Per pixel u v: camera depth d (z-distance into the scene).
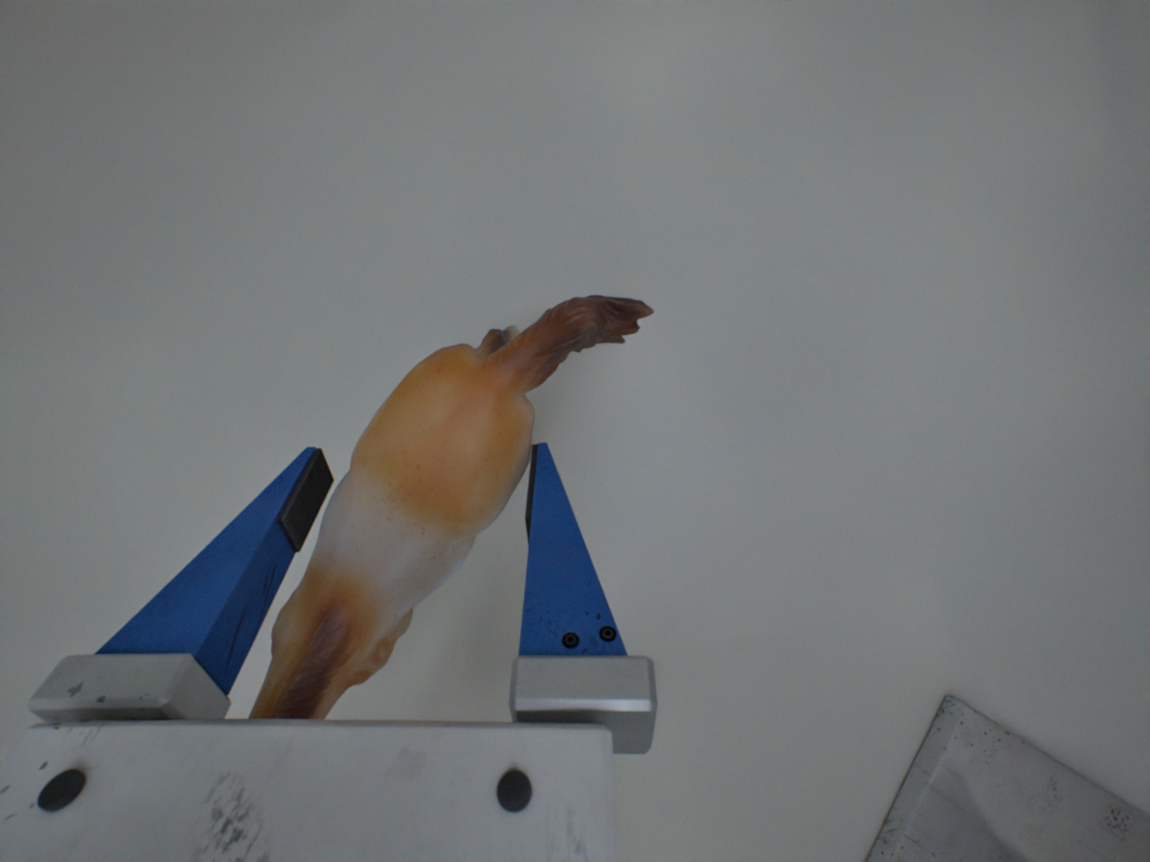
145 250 0.430
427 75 0.443
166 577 0.391
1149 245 0.396
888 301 0.398
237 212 0.432
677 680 0.366
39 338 0.423
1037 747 0.351
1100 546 0.367
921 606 0.366
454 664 0.374
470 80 0.441
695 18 0.440
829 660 0.364
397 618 0.189
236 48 0.454
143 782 0.101
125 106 0.450
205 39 0.457
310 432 0.402
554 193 0.423
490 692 0.370
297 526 0.171
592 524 0.384
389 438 0.164
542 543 0.150
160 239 0.431
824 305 0.400
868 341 0.395
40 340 0.423
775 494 0.381
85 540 0.398
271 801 0.098
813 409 0.389
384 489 0.164
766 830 0.350
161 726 0.109
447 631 0.377
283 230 0.428
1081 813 0.329
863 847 0.346
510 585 0.380
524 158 0.428
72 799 0.100
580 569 0.143
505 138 0.432
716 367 0.397
